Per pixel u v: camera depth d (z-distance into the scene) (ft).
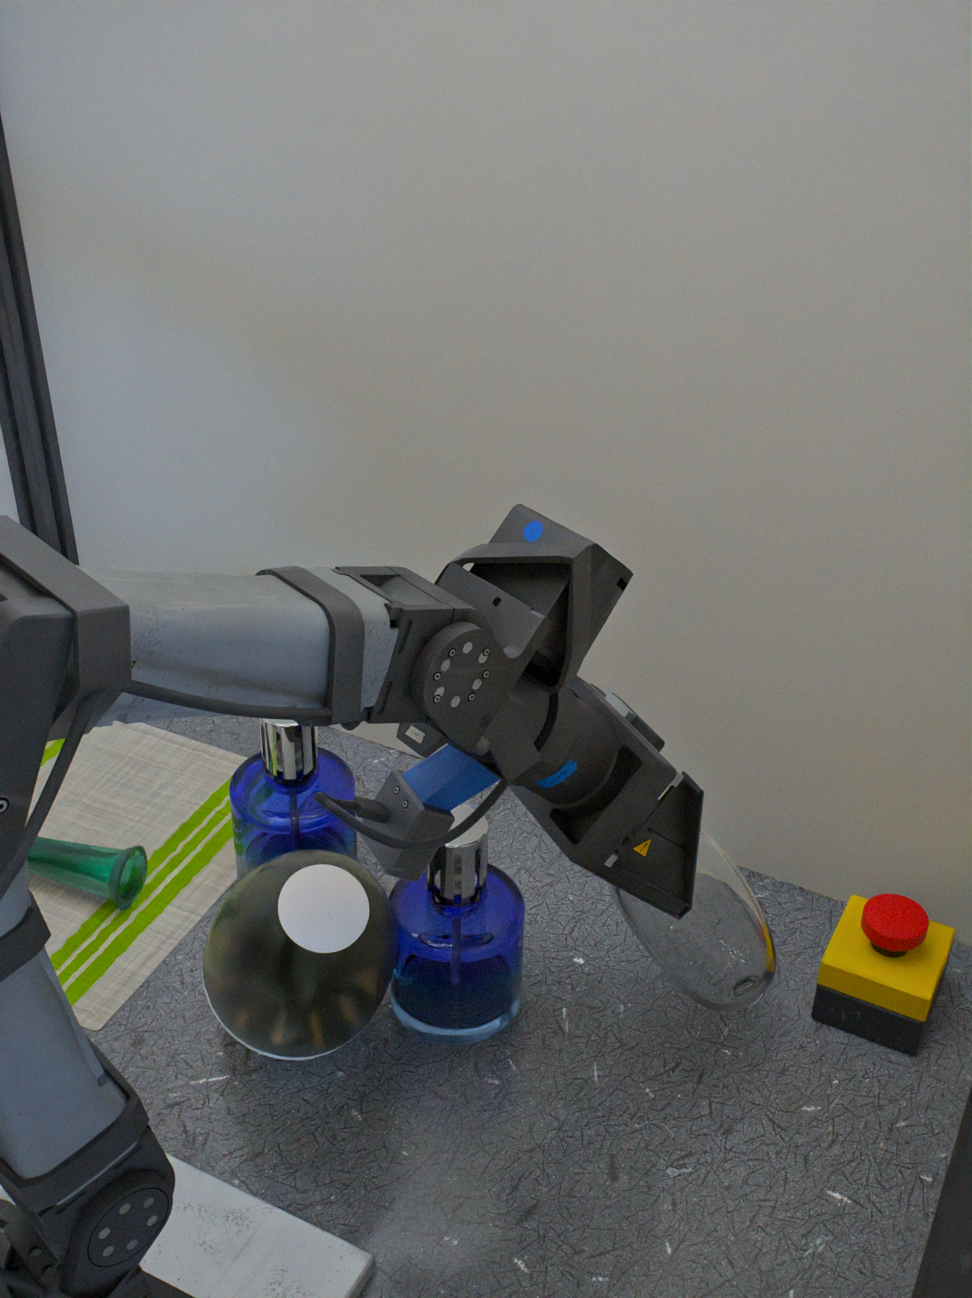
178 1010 3.194
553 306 3.033
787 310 2.806
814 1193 2.840
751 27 2.578
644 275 2.905
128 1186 2.268
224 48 3.086
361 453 3.464
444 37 2.849
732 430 2.986
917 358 2.737
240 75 3.101
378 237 3.144
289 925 2.727
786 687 3.242
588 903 3.465
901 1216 2.802
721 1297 2.665
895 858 3.340
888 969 3.067
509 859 3.584
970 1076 3.069
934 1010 3.211
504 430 3.244
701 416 3.003
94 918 3.409
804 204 2.690
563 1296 2.664
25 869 1.895
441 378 3.251
